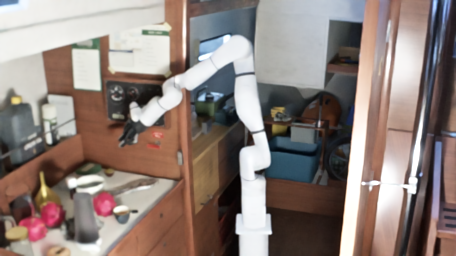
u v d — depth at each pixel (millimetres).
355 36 5039
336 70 3121
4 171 1642
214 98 2834
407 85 1752
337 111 4655
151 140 2006
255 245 1833
